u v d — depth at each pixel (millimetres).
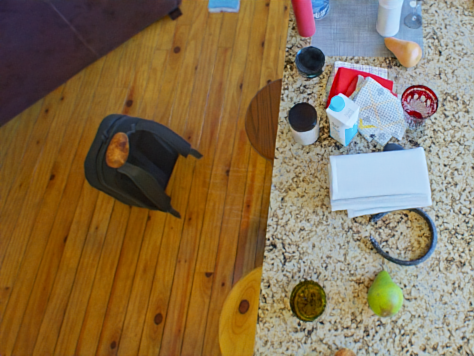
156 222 1930
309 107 1016
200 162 2048
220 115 2154
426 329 896
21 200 1987
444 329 895
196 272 1834
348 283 938
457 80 1151
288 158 1065
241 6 2451
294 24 1242
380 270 948
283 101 1135
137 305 1783
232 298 1224
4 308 1789
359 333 895
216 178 2012
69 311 1779
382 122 1081
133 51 2333
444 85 1145
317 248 971
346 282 939
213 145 2084
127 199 1814
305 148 1076
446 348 880
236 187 1991
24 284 1828
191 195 1979
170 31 2385
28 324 1761
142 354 1704
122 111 2176
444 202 1010
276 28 2378
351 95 1094
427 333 892
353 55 1190
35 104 2204
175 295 1796
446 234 978
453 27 1226
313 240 979
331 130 1034
